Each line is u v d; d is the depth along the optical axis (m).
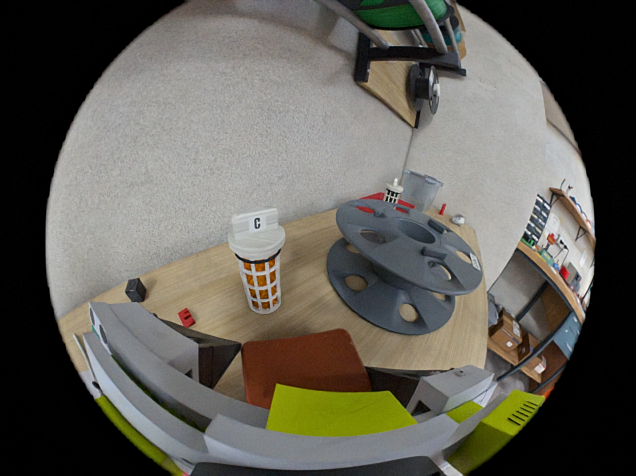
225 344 0.071
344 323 0.144
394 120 0.422
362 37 0.159
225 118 0.154
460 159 0.451
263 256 0.105
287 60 0.147
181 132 0.123
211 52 0.076
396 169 0.596
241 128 0.178
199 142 0.148
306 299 0.163
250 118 0.178
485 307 0.159
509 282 0.770
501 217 0.384
